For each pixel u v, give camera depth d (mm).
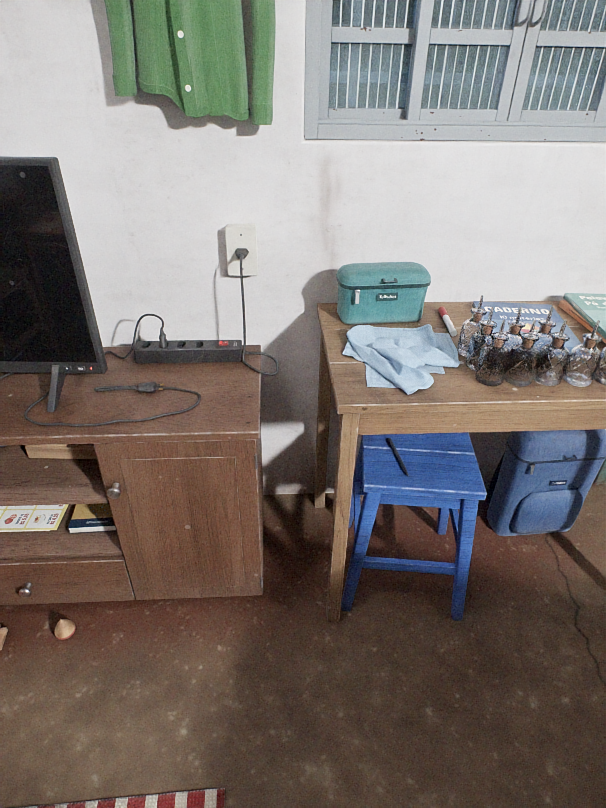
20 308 1049
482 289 1397
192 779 1087
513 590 1481
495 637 1361
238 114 1081
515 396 1005
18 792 1063
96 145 1149
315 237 1293
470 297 1409
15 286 1022
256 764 1111
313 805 1052
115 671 1273
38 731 1159
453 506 1222
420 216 1278
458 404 986
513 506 1565
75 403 1140
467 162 1213
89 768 1101
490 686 1255
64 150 1151
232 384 1213
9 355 1112
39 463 1273
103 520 1339
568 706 1219
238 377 1239
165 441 1065
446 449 1293
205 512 1193
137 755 1122
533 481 1506
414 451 1285
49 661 1291
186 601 1437
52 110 1107
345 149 1182
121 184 1198
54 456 1284
